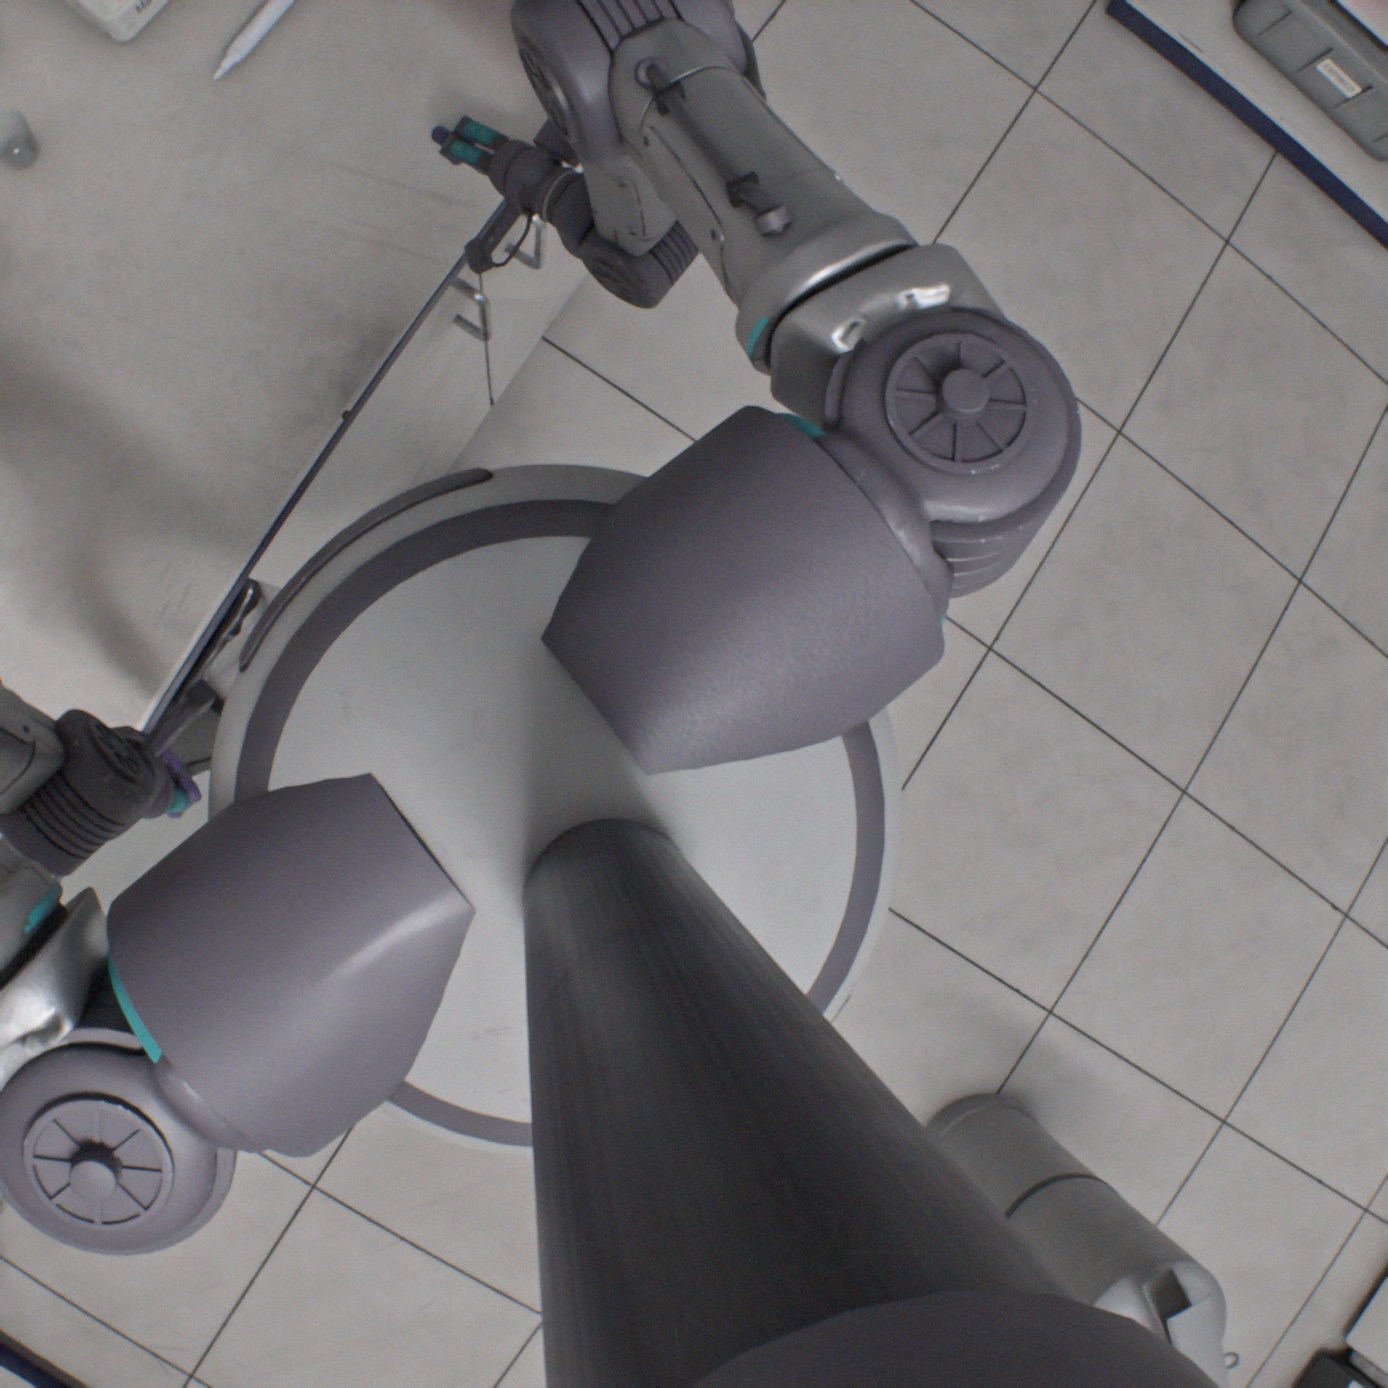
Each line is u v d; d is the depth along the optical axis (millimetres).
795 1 1797
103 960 400
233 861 366
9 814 524
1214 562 1895
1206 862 1897
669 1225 106
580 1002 191
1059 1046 1865
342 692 377
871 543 376
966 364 394
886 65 1817
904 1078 1830
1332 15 1594
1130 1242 1315
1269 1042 1919
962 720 1837
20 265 804
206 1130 362
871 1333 74
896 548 378
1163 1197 1896
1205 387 1893
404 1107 398
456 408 1371
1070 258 1859
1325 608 1926
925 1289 84
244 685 406
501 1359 1748
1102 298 1867
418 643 376
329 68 833
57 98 805
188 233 821
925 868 1831
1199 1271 1260
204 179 822
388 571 391
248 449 829
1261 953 1914
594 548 390
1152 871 1884
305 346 834
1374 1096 1954
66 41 805
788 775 390
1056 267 1856
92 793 531
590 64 473
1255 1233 1923
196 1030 350
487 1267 1745
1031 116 1851
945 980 1837
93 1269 1662
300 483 838
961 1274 87
